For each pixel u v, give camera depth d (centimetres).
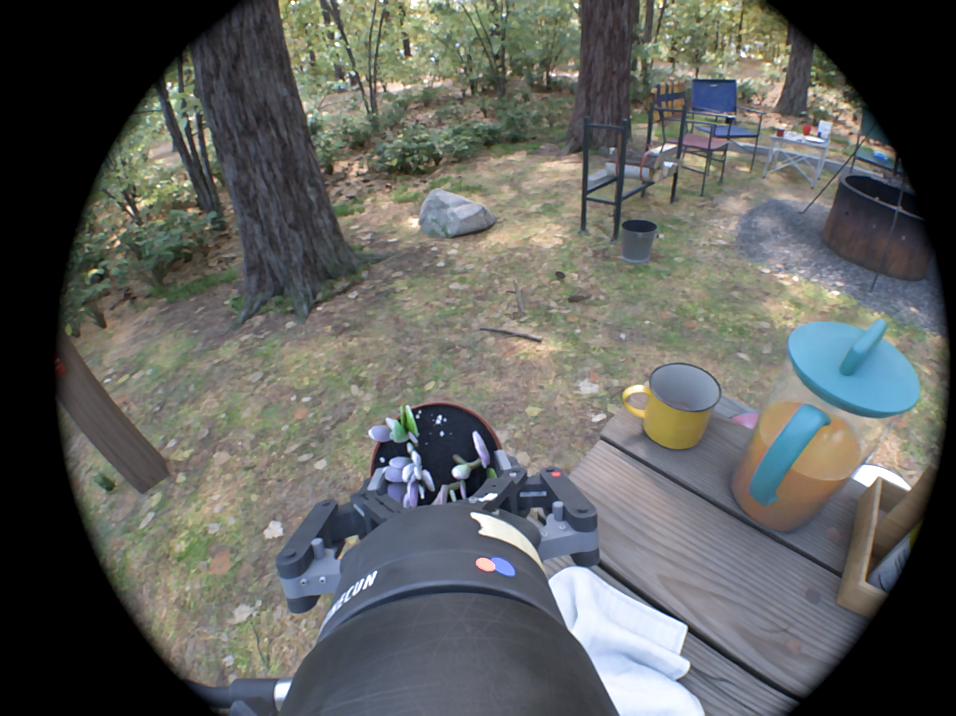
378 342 203.8
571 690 6.4
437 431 27.4
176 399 182.5
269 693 9.1
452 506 13.0
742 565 38.2
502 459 24.0
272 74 182.1
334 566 15.3
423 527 11.7
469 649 6.7
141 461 135.1
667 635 34.1
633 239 236.7
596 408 156.3
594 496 46.3
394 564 10.0
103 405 118.0
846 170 385.5
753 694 29.0
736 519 42.2
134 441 130.8
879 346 30.8
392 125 677.2
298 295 237.0
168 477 144.9
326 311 233.3
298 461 147.9
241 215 219.1
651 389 48.0
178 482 142.6
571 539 16.2
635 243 237.9
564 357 181.9
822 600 34.0
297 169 216.7
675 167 292.0
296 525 126.8
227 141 191.5
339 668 6.6
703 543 40.6
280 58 183.3
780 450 29.7
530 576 10.7
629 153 275.3
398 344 201.1
